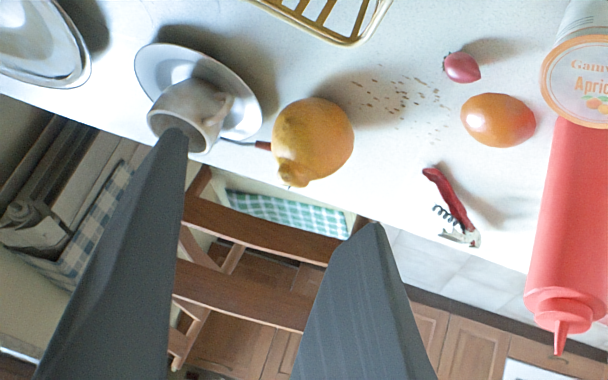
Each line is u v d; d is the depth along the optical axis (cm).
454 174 47.1
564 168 33.8
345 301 9.1
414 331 8.7
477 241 54.2
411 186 50.2
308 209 119.0
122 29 34.7
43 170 83.1
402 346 8.3
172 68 37.4
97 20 34.3
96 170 89.1
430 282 259.1
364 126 42.5
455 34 31.7
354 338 8.9
